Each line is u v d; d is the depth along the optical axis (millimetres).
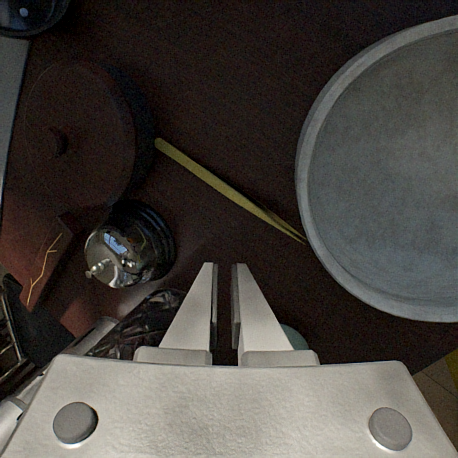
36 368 2124
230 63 198
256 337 81
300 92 188
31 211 338
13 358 2467
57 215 294
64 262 334
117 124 202
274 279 243
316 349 251
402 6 148
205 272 112
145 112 221
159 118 232
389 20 153
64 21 234
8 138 307
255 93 199
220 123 215
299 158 152
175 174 244
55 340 1363
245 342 79
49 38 245
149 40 212
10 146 315
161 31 207
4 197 353
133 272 238
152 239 253
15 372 1848
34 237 353
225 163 225
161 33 207
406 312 143
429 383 1008
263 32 182
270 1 174
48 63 255
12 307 1441
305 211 146
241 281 107
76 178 234
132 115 204
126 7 209
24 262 384
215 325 91
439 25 99
